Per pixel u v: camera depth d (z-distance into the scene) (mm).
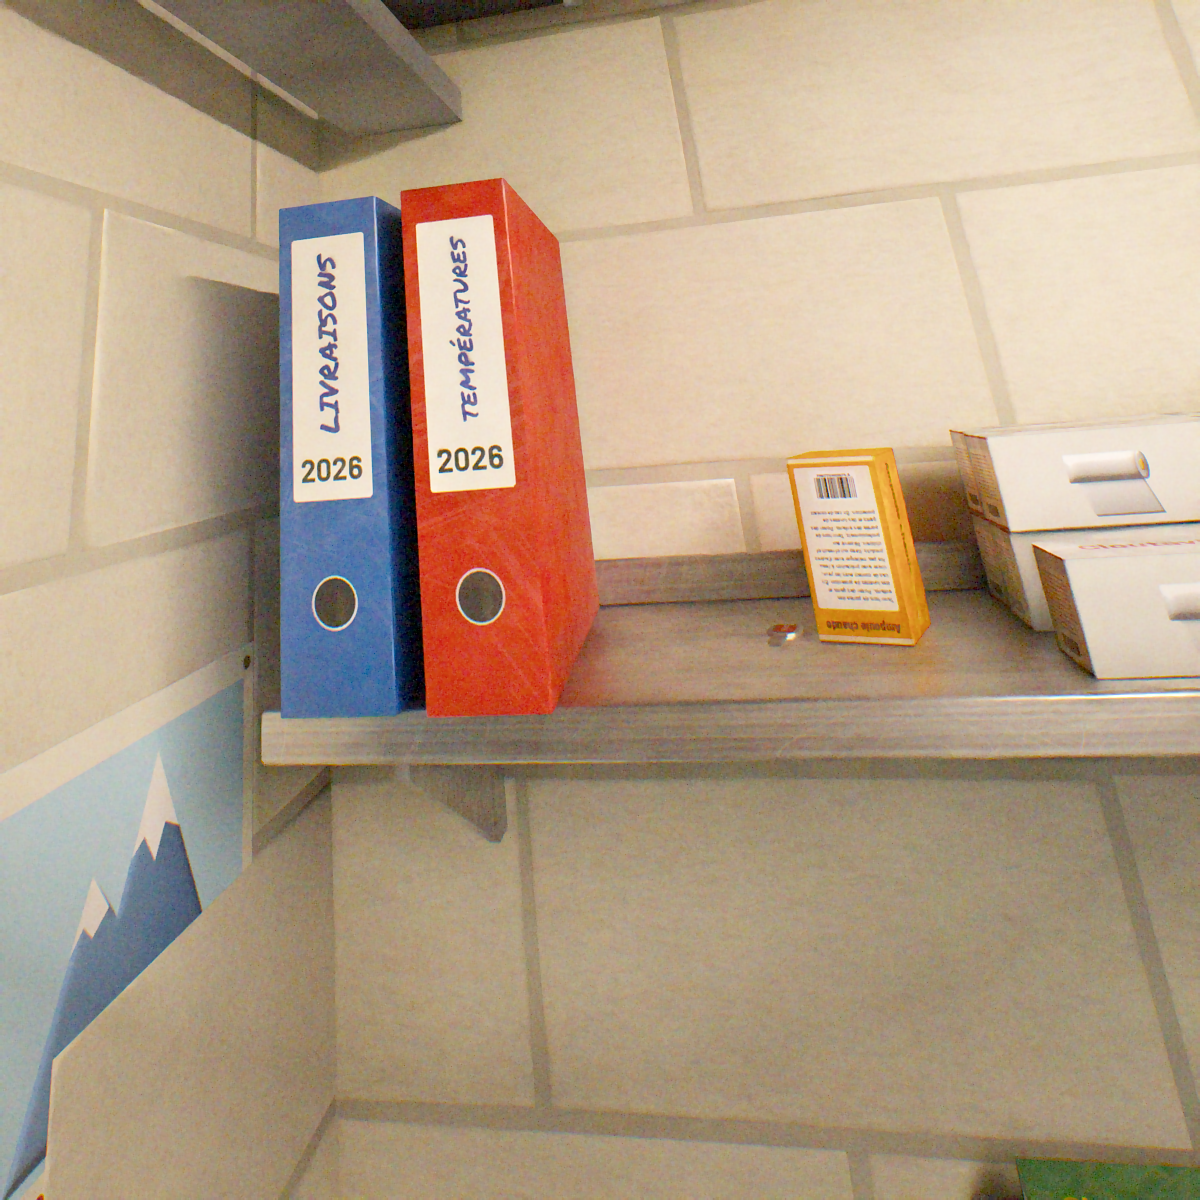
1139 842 667
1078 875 669
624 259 895
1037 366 781
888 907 689
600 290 891
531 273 691
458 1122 710
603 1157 682
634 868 734
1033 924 666
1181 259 781
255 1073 635
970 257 822
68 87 615
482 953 740
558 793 763
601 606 783
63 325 573
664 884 726
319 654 561
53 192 585
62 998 486
